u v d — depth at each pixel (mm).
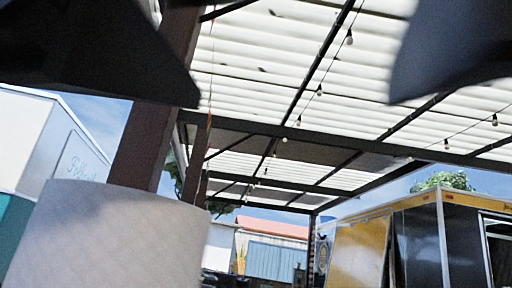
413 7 94
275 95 3077
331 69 2551
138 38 118
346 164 4427
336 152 4272
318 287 6328
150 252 175
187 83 145
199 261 209
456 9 66
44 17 85
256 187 6650
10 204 3263
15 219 3409
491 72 64
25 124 3557
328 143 3475
